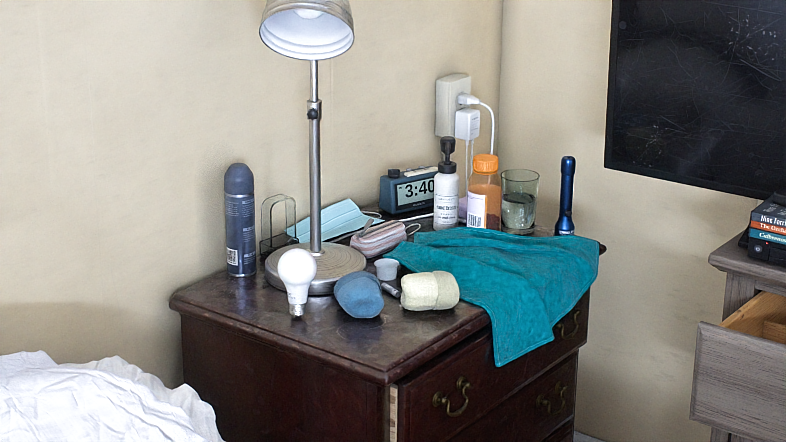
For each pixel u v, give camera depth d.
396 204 2.604
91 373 1.701
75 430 1.617
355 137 2.620
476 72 2.907
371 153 2.672
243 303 2.243
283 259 2.152
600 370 3.042
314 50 2.174
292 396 2.186
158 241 2.257
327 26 2.179
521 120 2.983
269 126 2.415
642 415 3.009
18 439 1.568
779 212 2.157
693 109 2.322
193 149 2.275
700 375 2.099
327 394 2.138
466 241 2.418
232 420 2.288
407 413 2.096
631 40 2.345
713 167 2.336
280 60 2.400
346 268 2.301
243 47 2.318
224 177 2.298
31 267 2.055
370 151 2.668
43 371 1.681
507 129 3.011
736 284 2.240
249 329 2.177
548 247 2.420
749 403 2.062
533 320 2.308
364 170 2.666
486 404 2.276
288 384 2.184
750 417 2.068
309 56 2.171
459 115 2.801
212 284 2.312
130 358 2.265
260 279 2.333
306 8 2.043
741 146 2.296
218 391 2.289
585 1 2.813
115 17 2.079
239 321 2.195
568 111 2.908
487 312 2.236
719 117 2.301
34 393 1.629
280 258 2.163
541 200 3.010
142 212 2.213
